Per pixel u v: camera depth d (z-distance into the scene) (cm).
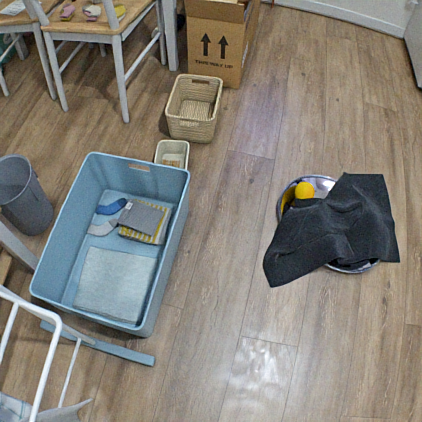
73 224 114.4
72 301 113.6
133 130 148.4
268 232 127.0
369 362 104.5
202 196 133.6
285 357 106.4
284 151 143.9
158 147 135.1
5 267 102.3
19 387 98.3
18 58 177.3
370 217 121.5
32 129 149.8
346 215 127.7
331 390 100.7
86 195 120.0
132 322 111.0
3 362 101.9
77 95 159.4
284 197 131.1
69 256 115.2
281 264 121.0
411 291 115.9
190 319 112.4
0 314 110.1
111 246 123.4
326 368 104.3
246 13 141.4
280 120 151.9
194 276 119.3
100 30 113.2
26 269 118.7
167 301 115.1
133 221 121.0
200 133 139.0
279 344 108.5
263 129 149.2
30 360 103.3
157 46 176.7
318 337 109.3
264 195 134.1
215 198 133.2
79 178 112.6
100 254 120.4
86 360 104.7
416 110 159.8
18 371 101.0
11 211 105.2
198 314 113.2
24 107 156.9
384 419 94.4
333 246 116.3
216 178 137.3
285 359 106.1
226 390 101.6
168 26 143.1
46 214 122.5
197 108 153.6
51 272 104.5
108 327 110.3
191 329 110.8
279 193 134.6
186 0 120.3
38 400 32.8
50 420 40.5
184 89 150.4
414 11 167.1
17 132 149.2
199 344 108.6
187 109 153.3
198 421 96.7
